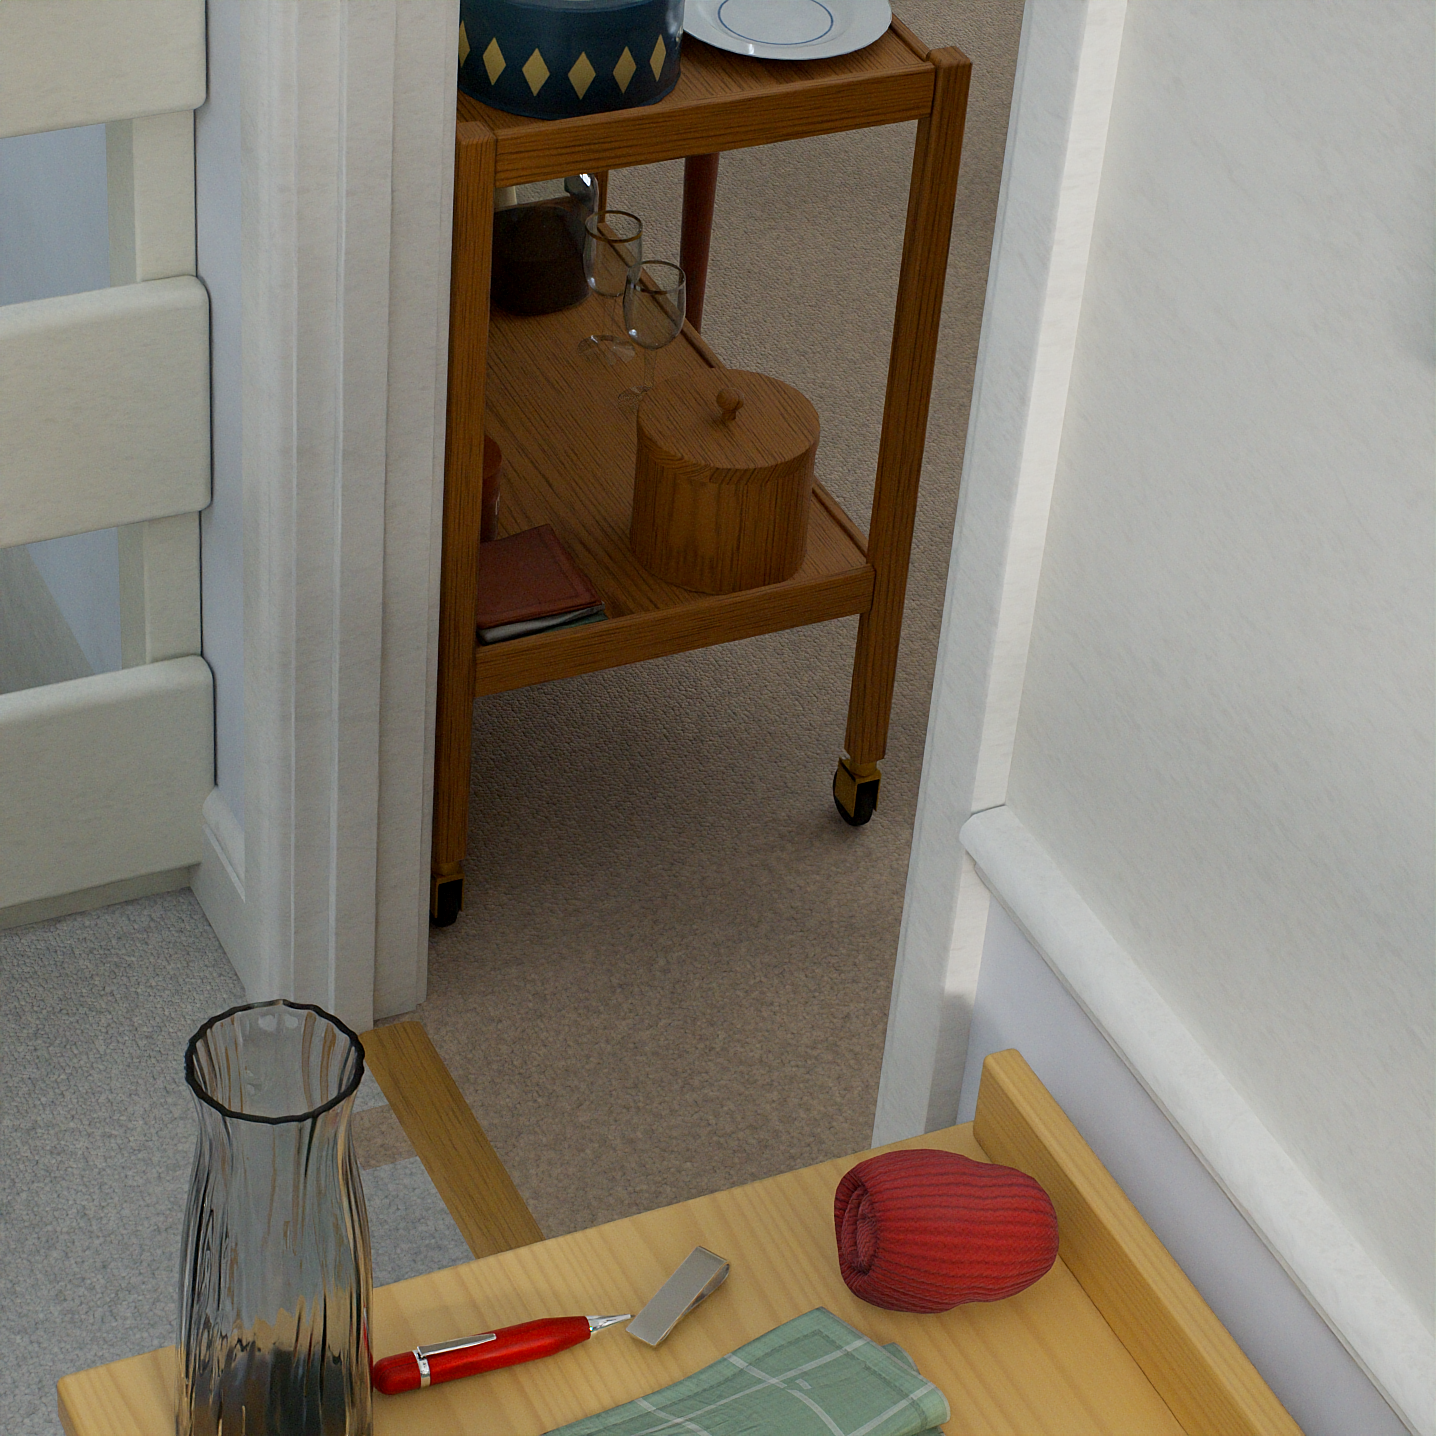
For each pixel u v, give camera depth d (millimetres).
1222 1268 1595
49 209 3035
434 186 2481
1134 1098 1635
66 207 2984
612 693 3266
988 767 1671
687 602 2953
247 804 2797
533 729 3218
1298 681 1439
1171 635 1520
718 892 3068
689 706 3260
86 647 3238
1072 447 1562
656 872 3082
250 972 2893
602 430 3135
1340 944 1451
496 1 2595
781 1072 2905
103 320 2631
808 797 3174
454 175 2580
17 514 2696
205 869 2965
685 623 2914
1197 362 1457
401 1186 2777
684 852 3105
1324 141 1345
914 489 2930
